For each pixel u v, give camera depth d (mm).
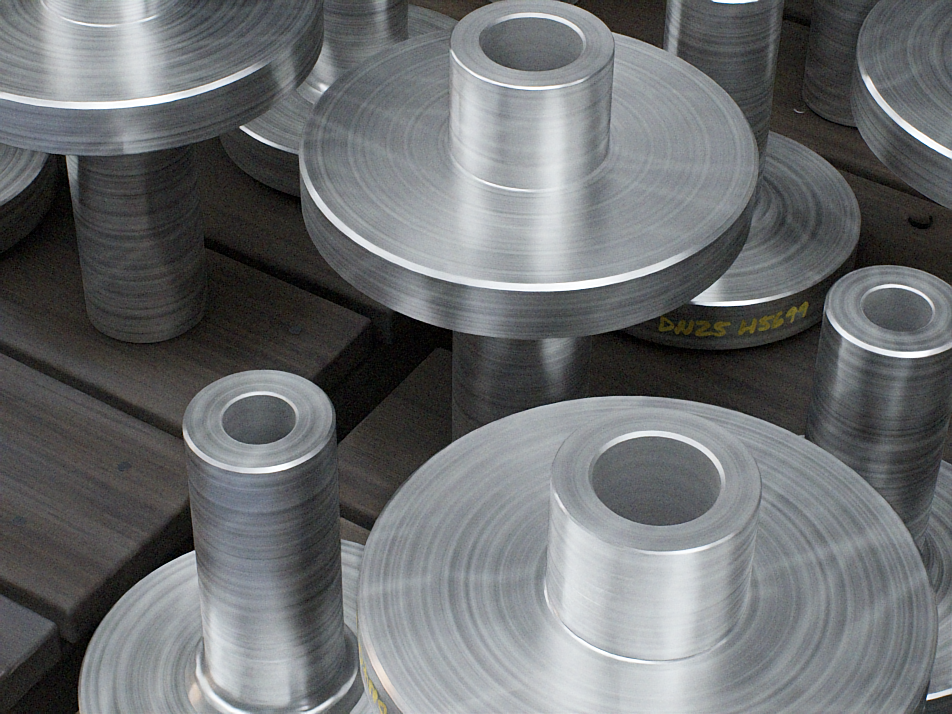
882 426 802
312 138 855
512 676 650
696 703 643
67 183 1136
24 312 1049
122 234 988
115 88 880
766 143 1026
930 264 1085
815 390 821
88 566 924
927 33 917
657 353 1032
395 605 671
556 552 653
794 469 718
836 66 1152
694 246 807
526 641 660
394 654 656
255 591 768
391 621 666
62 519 944
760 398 1009
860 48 909
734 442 660
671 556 626
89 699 824
